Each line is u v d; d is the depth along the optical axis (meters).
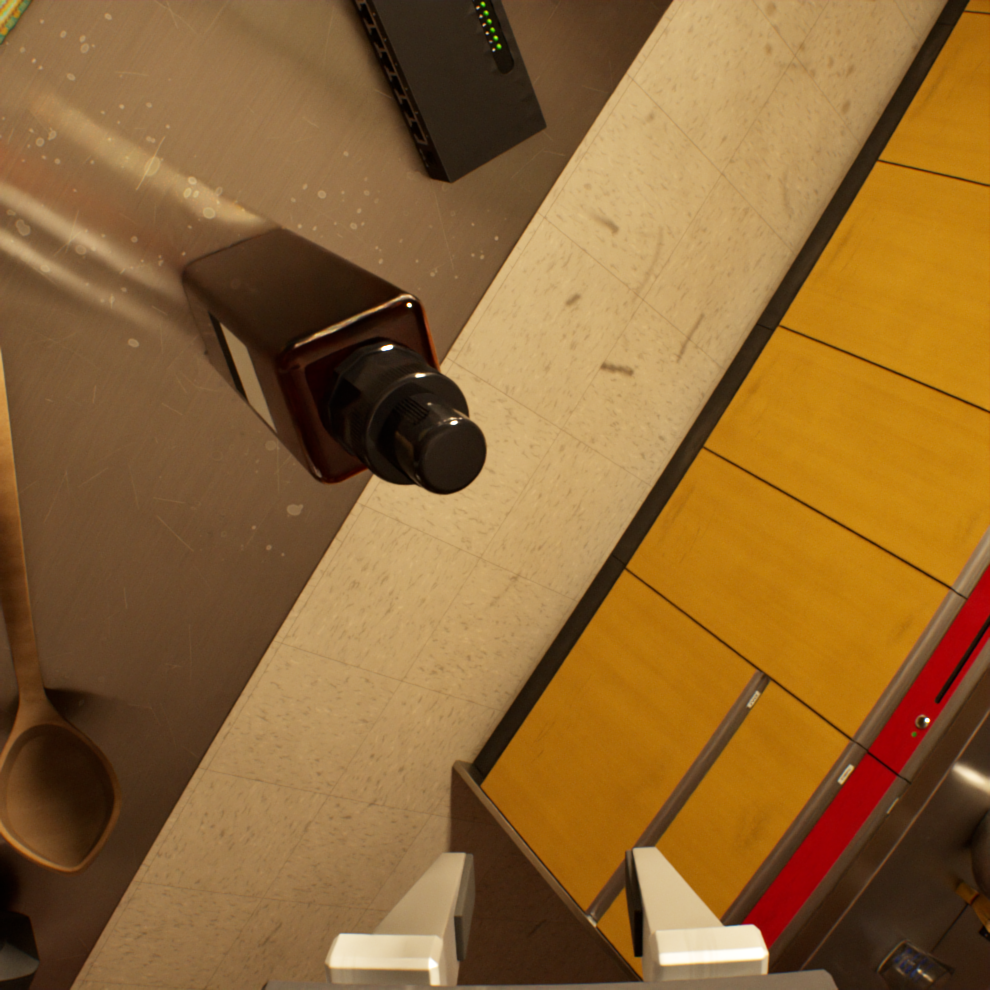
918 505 1.580
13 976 0.523
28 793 0.512
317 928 2.125
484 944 2.511
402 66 0.471
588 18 0.539
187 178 0.461
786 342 1.909
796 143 1.905
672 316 1.918
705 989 0.163
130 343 0.481
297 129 0.480
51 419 0.474
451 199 0.544
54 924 0.603
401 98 0.494
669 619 1.864
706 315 1.967
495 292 1.676
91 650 0.539
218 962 2.004
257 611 0.590
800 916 1.450
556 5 0.525
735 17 1.694
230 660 0.594
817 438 1.776
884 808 1.441
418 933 0.196
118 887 0.620
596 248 1.750
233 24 0.440
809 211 2.006
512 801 1.963
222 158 0.467
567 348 1.811
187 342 0.497
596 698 1.916
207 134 0.457
